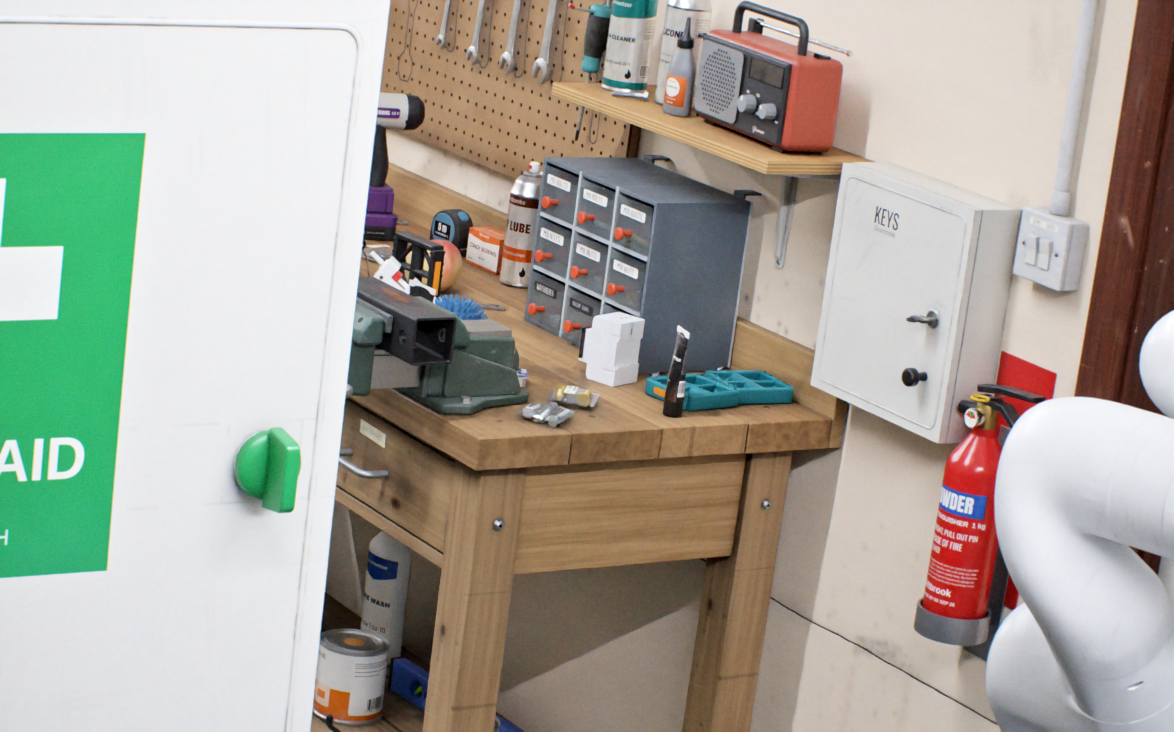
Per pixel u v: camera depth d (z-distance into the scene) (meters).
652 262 4.000
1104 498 1.827
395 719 4.505
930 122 3.794
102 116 1.320
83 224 1.329
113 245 1.341
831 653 4.000
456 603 3.748
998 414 3.633
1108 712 1.916
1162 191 3.458
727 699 4.018
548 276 4.253
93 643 1.393
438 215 4.623
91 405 1.357
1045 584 1.861
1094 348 3.533
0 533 1.349
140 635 1.406
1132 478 1.812
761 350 4.067
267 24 1.352
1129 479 1.813
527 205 4.422
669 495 3.878
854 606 3.958
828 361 3.860
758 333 4.071
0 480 1.341
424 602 4.889
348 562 5.096
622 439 3.757
